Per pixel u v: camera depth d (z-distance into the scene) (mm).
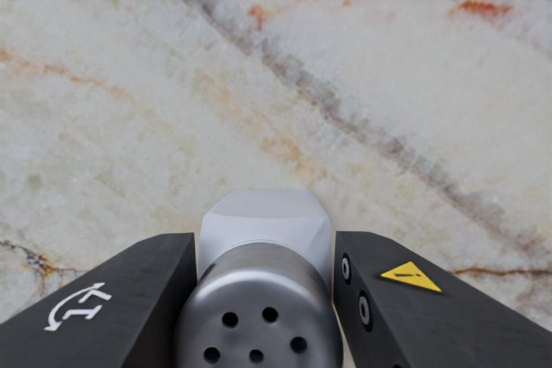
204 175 162
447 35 147
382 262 77
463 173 155
